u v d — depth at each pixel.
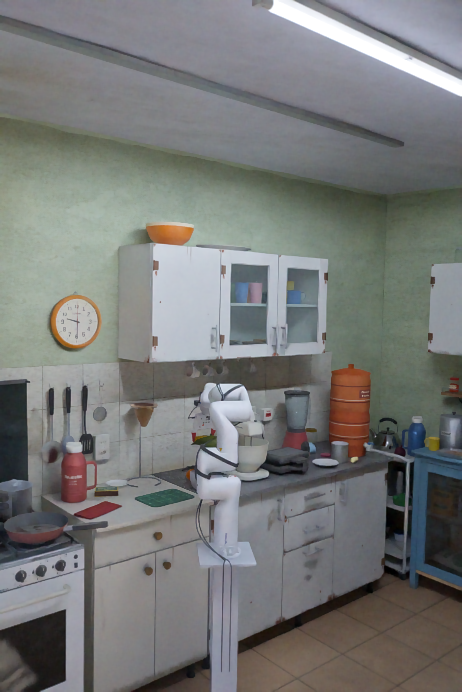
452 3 1.601
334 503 3.435
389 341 4.409
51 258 2.816
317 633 3.321
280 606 3.207
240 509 2.980
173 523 2.715
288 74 2.115
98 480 3.036
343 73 2.099
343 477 3.472
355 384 3.636
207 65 2.046
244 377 3.613
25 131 2.700
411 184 3.981
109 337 3.034
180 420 3.334
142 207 3.106
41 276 2.790
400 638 3.289
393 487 4.211
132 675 2.628
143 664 2.661
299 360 3.905
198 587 2.831
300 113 2.483
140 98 2.398
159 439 3.254
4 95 2.397
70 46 1.865
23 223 2.721
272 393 3.770
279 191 3.708
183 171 3.251
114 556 2.532
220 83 2.211
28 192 2.726
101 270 2.983
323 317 3.574
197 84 2.168
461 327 3.648
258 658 3.076
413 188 4.112
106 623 2.528
